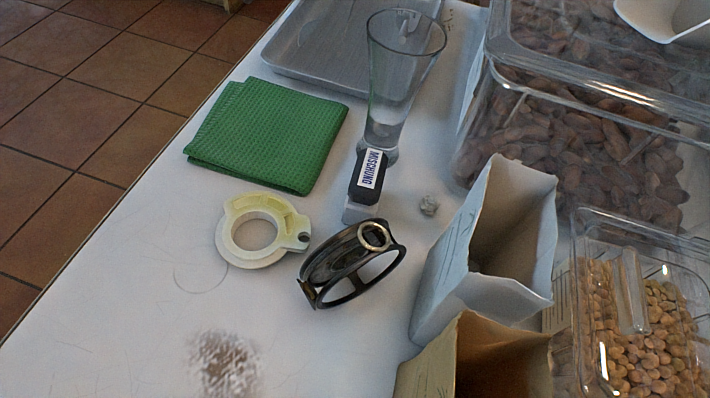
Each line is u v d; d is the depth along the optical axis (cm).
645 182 43.4
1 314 86.5
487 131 45.7
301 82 53.7
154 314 33.4
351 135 49.0
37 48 139.9
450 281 26.0
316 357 33.1
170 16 161.6
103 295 33.7
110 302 33.4
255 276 36.6
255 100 48.8
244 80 52.5
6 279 91.2
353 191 36.1
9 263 93.5
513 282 22.2
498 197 31.1
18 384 28.9
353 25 63.7
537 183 28.7
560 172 43.5
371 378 32.7
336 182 44.4
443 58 61.7
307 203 42.2
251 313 34.5
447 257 30.8
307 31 58.4
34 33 144.7
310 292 31.4
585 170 43.4
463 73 60.0
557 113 46.7
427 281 35.4
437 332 32.3
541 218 28.1
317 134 46.6
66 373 29.8
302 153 44.6
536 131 45.1
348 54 58.8
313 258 30.3
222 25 162.7
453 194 45.6
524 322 37.4
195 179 42.1
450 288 25.8
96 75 135.5
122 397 29.4
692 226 47.7
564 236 44.1
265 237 39.1
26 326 31.3
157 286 34.8
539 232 27.5
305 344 33.6
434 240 41.5
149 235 37.6
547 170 43.5
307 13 63.4
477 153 43.1
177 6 166.5
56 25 149.0
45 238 98.5
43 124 119.9
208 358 31.9
